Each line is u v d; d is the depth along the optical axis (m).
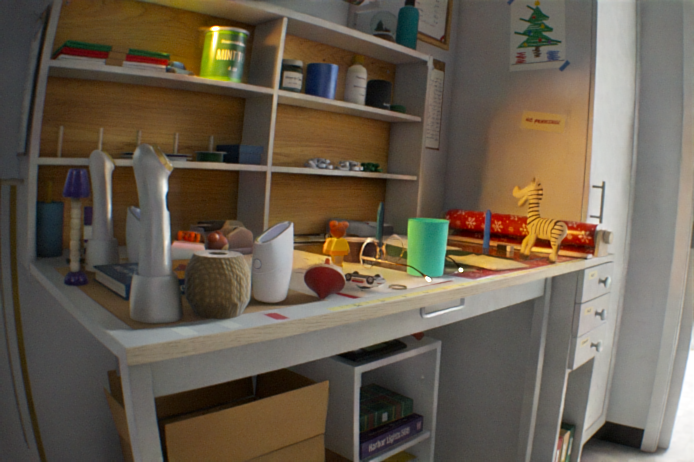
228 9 1.097
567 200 1.773
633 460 2.087
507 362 1.565
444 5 1.888
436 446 1.718
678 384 2.147
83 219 0.937
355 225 1.503
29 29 0.752
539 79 1.807
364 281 0.817
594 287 1.512
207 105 1.175
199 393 1.169
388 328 0.910
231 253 0.619
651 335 2.174
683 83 2.044
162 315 0.536
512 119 1.871
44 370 0.866
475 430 1.633
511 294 1.267
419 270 0.982
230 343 0.552
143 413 0.529
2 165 0.758
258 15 1.160
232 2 1.047
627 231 2.156
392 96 1.728
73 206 0.627
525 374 1.534
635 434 2.208
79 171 0.621
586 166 1.734
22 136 0.734
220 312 0.585
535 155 1.829
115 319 0.521
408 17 1.612
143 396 0.530
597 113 1.736
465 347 1.643
